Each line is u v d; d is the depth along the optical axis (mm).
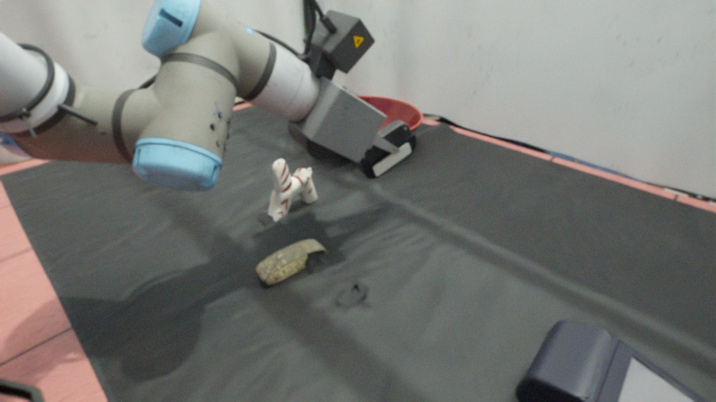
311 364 339
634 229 514
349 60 371
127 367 336
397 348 354
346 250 474
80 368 336
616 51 599
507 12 682
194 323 377
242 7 893
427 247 480
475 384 324
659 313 390
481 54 747
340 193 588
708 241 493
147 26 300
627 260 460
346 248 478
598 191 600
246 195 586
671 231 511
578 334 301
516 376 330
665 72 563
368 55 953
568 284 425
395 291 415
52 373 332
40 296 408
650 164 616
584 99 660
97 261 455
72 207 555
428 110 907
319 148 412
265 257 462
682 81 550
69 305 397
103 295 409
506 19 688
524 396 288
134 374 330
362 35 365
